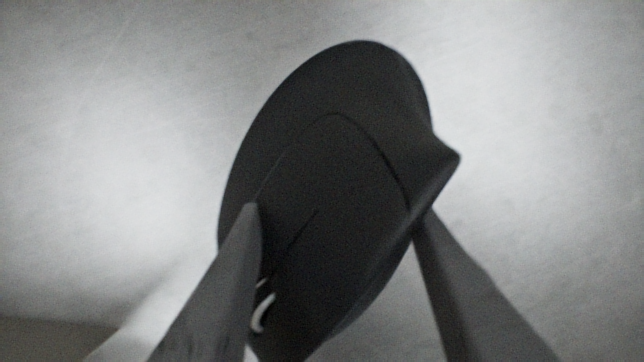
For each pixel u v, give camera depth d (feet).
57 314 0.548
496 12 0.579
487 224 0.582
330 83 0.504
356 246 0.360
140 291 0.554
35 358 0.441
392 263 0.537
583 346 0.594
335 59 0.542
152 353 0.265
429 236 0.364
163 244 0.555
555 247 0.589
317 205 0.395
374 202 0.357
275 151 0.475
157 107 0.552
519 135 0.583
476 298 0.291
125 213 0.551
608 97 0.591
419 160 0.347
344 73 0.512
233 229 0.389
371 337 0.574
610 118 0.592
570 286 0.591
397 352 0.577
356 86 0.484
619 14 0.590
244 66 0.559
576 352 0.593
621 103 0.592
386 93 0.466
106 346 0.552
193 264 0.558
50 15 0.542
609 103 0.591
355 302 0.363
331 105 0.466
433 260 0.348
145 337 0.555
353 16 0.567
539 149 0.585
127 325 0.554
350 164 0.387
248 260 0.374
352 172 0.382
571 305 0.592
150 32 0.550
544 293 0.589
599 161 0.591
